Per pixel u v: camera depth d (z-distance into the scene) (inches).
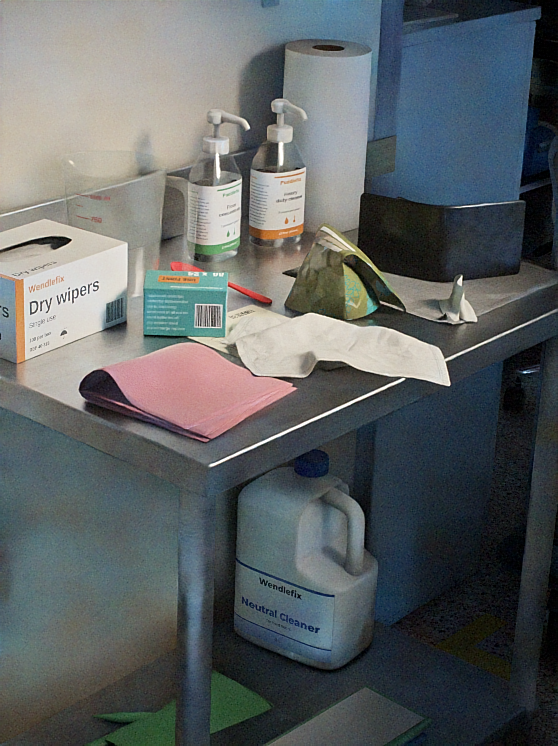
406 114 101.18
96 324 70.27
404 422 110.87
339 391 65.54
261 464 61.26
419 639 115.46
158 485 88.19
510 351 73.04
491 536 129.96
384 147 94.93
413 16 102.78
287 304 73.93
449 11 105.98
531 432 148.55
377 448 109.22
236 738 83.78
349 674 89.61
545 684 110.76
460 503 119.74
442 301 75.06
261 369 66.99
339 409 64.16
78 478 83.22
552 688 110.34
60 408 63.58
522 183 189.42
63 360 67.43
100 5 75.47
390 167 95.93
